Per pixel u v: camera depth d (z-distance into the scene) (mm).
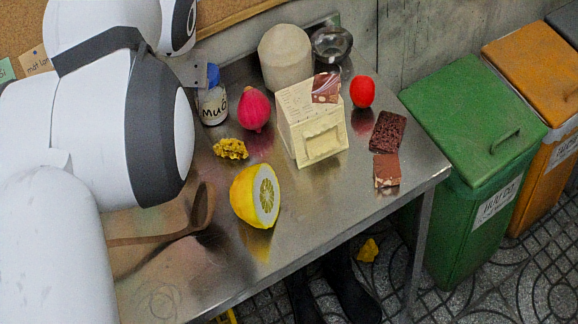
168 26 713
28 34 866
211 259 910
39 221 287
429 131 1332
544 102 1348
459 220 1368
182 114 388
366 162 1005
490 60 1491
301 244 909
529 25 1568
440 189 1405
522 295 1622
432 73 1500
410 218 1698
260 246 916
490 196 1332
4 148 345
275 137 1073
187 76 918
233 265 897
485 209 1371
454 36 1526
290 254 899
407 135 1035
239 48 1166
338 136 998
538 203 1648
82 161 355
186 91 1143
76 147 353
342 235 918
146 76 376
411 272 1245
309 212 949
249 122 1044
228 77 1180
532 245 1732
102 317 317
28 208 286
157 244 941
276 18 1168
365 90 1042
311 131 982
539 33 1539
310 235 918
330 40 1231
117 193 374
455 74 1453
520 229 1704
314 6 1201
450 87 1422
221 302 856
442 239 1515
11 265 278
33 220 285
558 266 1662
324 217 938
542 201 1662
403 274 1741
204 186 933
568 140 1441
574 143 1491
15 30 846
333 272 1660
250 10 1099
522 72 1432
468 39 1570
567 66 1431
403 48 1442
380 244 1826
